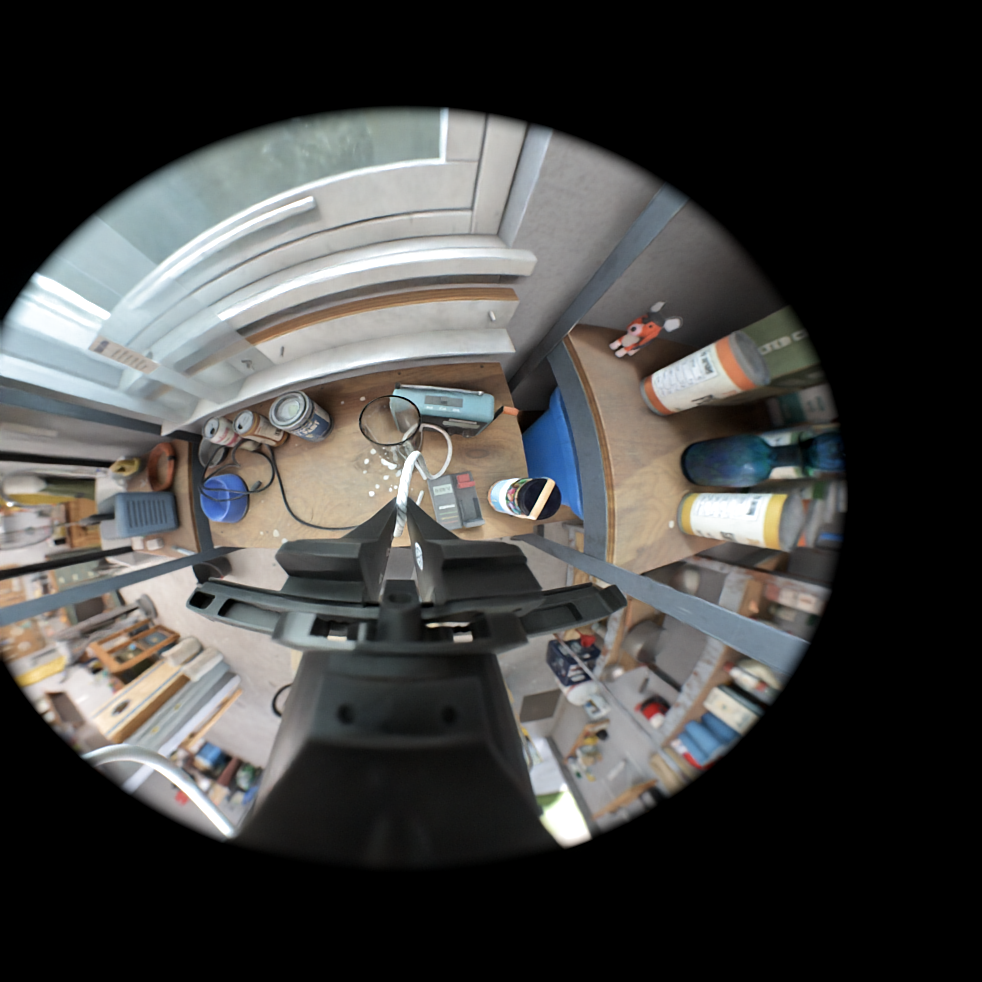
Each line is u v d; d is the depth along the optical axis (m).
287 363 0.246
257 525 0.388
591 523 0.203
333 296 0.166
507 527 0.331
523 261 0.106
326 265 0.126
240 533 0.395
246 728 1.473
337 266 0.125
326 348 0.236
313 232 0.097
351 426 0.362
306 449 0.373
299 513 0.375
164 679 0.923
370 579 0.065
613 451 0.164
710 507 0.111
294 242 0.103
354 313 0.179
